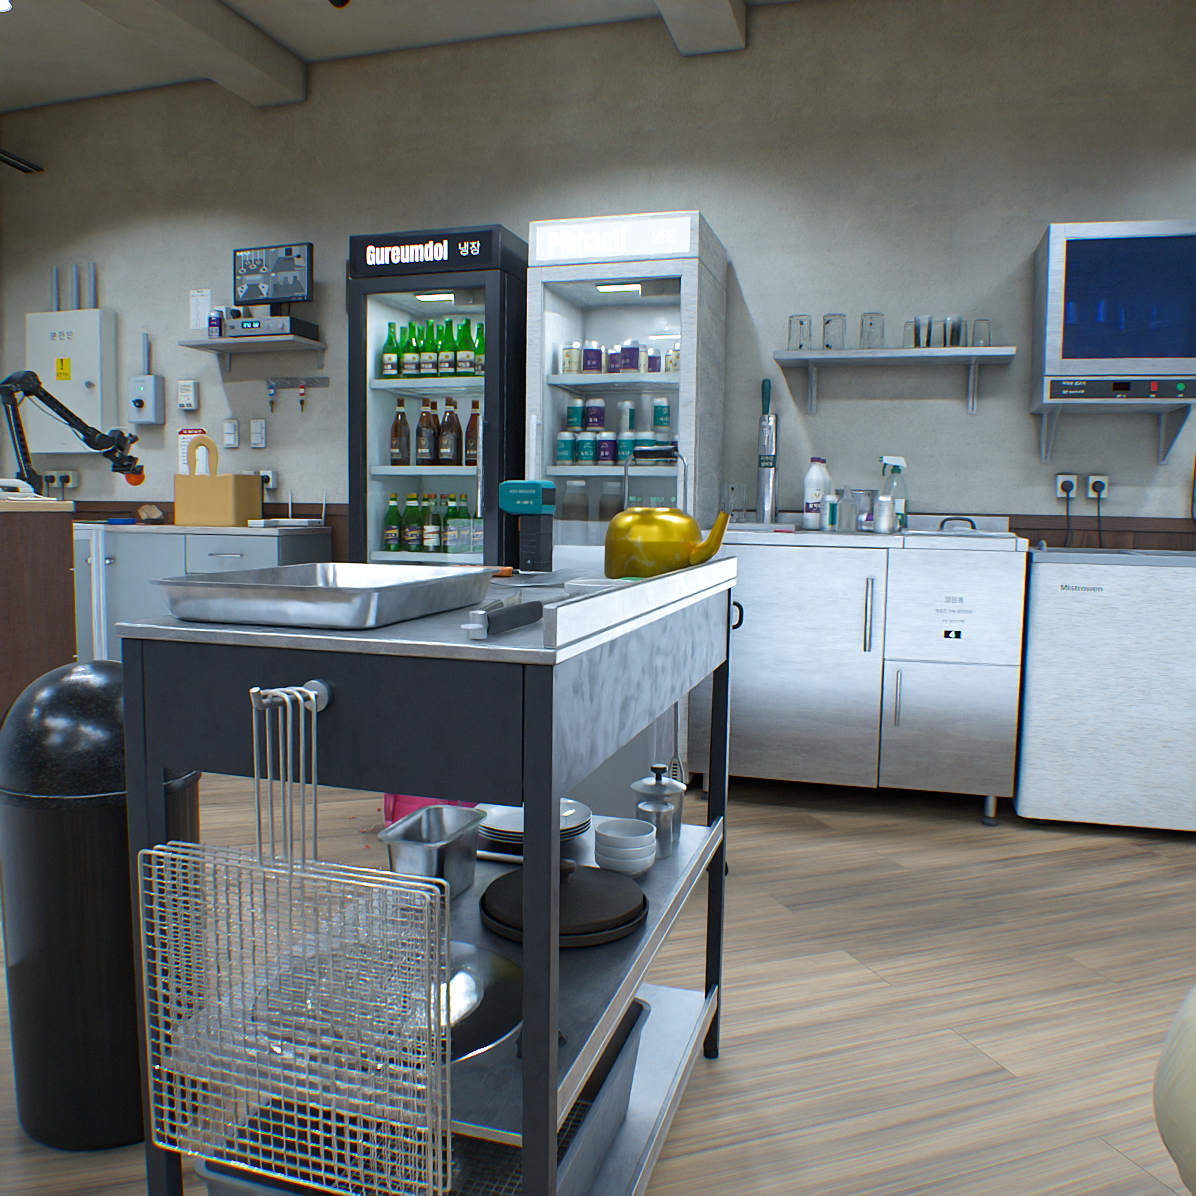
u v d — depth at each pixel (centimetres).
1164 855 279.6
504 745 83.7
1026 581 306.5
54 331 452.3
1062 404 315.8
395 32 388.5
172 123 438.2
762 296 371.5
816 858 276.9
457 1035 102.4
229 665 90.9
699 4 332.0
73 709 140.3
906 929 229.7
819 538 309.2
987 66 342.5
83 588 423.4
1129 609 288.4
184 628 91.6
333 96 414.6
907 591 307.3
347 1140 83.1
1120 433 340.6
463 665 84.2
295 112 420.3
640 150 379.9
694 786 347.8
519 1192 122.1
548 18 376.3
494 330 342.5
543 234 335.1
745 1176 142.6
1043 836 296.5
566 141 387.8
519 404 362.9
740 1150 148.6
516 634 90.0
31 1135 145.1
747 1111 158.7
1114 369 307.2
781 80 362.9
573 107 385.9
